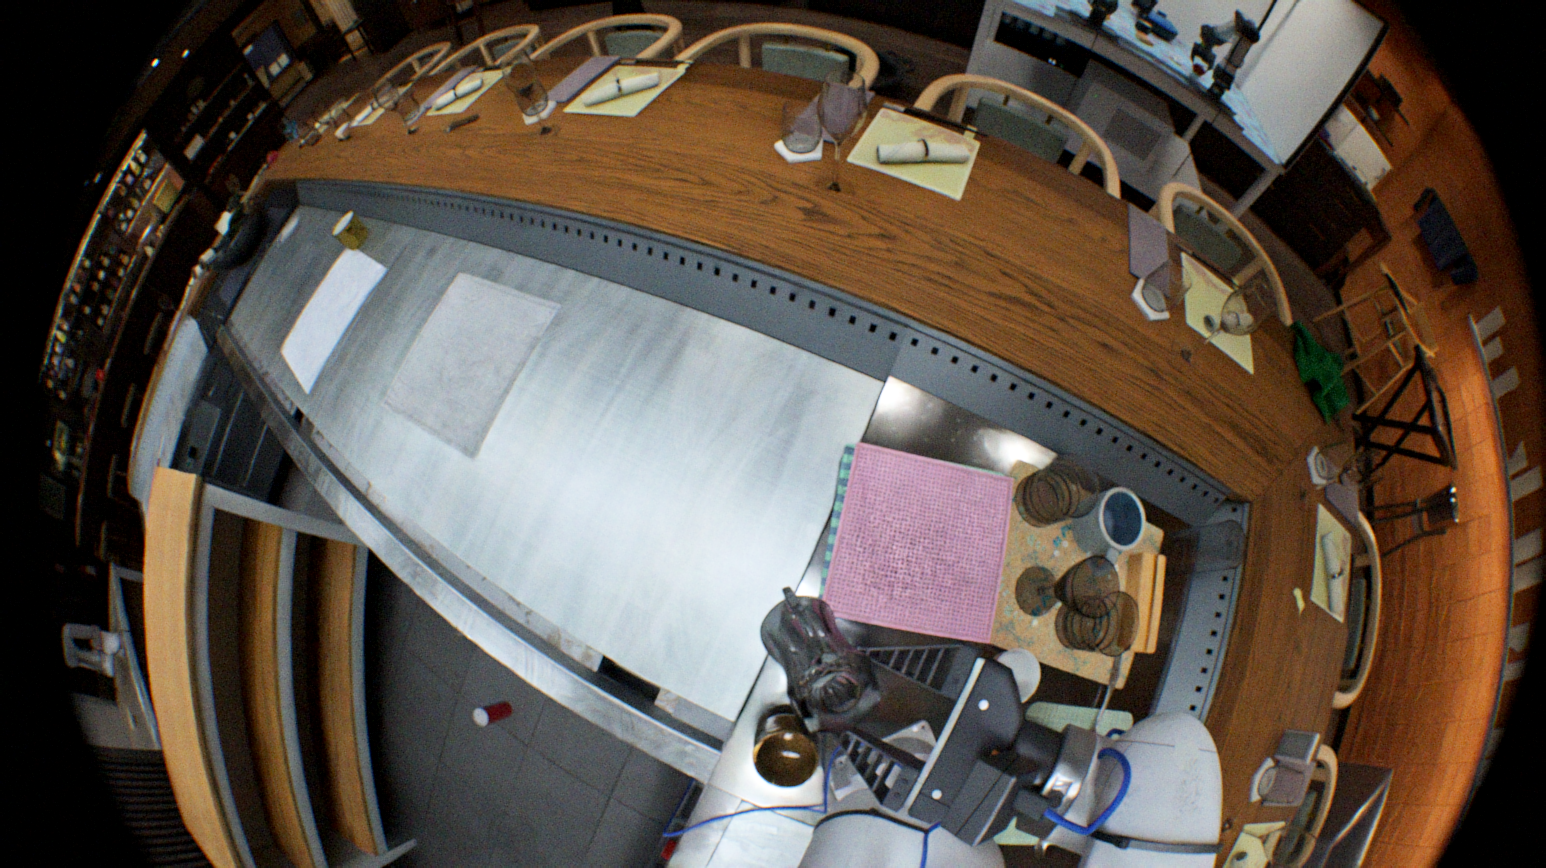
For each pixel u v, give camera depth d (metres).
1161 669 0.545
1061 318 0.616
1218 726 0.444
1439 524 0.569
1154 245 0.723
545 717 1.173
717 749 0.536
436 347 0.715
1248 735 0.432
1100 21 0.932
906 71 1.772
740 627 0.598
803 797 0.513
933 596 0.580
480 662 1.209
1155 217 1.064
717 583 0.614
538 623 0.626
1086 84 1.369
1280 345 0.683
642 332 0.715
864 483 0.620
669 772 1.143
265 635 0.652
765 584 0.614
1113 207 0.754
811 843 0.277
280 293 0.800
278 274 0.827
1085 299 0.628
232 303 0.794
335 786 0.806
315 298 0.777
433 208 0.759
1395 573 0.952
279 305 0.785
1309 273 1.796
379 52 2.978
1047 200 0.745
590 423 0.673
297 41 2.412
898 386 0.663
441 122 0.872
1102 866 0.126
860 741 0.303
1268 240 1.826
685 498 0.644
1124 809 0.144
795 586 0.613
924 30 2.148
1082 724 0.528
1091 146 0.973
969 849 0.269
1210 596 0.542
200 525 0.455
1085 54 1.729
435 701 1.161
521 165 0.716
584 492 0.645
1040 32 1.930
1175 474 0.579
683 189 0.677
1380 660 0.870
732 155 0.759
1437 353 0.698
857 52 1.048
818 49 1.125
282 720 0.608
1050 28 1.048
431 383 0.695
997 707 0.248
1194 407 0.582
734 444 0.665
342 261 0.805
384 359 0.713
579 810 1.092
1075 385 0.586
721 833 0.495
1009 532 0.603
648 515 0.637
